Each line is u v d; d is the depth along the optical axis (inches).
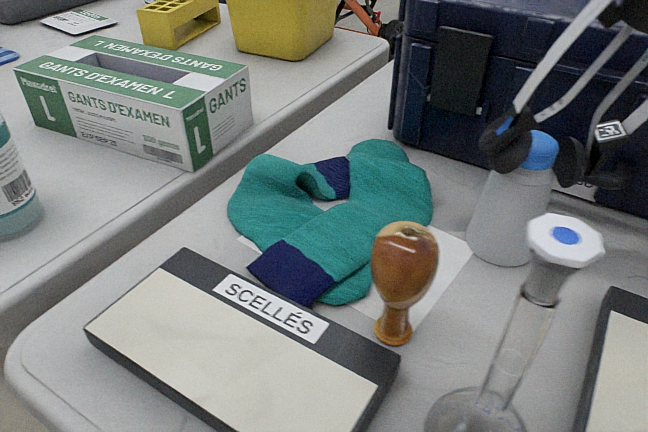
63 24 33.81
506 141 13.61
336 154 21.75
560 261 6.67
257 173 18.70
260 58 30.46
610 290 14.47
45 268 16.06
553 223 7.18
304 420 11.13
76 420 11.99
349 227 16.99
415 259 11.37
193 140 19.81
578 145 14.16
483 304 15.06
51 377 12.84
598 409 11.43
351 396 11.62
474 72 18.17
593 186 18.72
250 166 19.06
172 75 21.94
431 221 18.18
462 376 13.08
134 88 19.96
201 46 31.96
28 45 31.79
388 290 11.98
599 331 13.38
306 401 11.50
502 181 14.97
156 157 20.81
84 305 14.78
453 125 20.54
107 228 17.68
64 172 20.34
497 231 15.74
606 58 11.69
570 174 15.14
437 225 18.00
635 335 13.12
